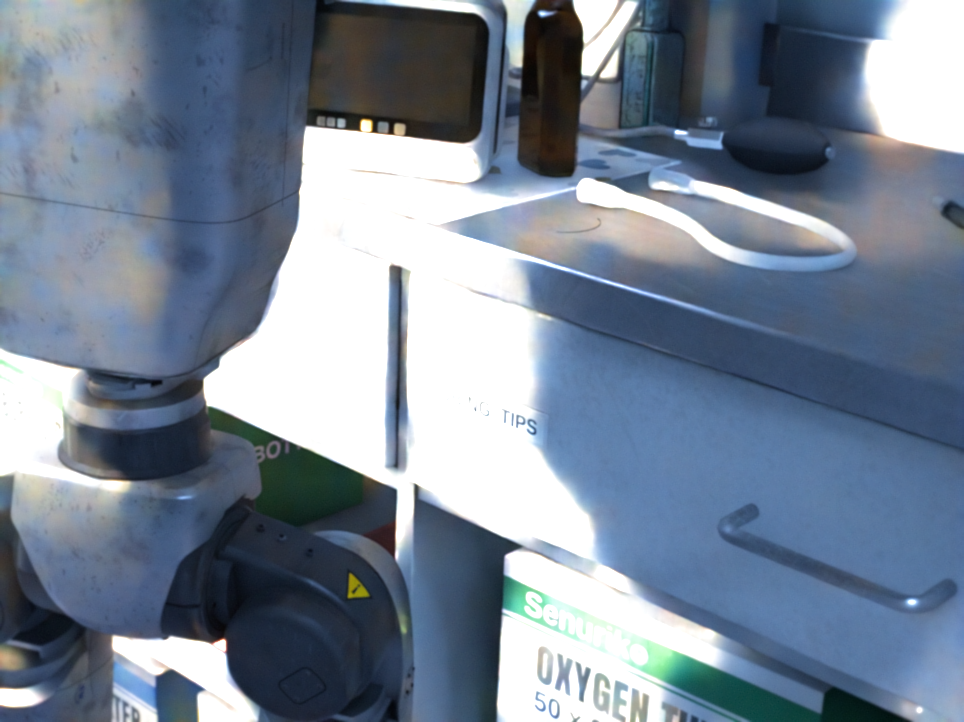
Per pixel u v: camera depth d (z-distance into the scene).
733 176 1.248
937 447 0.864
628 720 1.160
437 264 1.084
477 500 1.124
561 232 1.080
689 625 1.116
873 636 0.921
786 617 0.961
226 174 0.863
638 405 1.002
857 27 1.409
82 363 0.928
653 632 1.124
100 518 0.962
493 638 1.310
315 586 0.975
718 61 1.368
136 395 0.962
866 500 0.903
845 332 0.910
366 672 0.993
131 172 0.866
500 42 1.166
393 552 1.670
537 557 1.202
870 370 0.872
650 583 1.030
